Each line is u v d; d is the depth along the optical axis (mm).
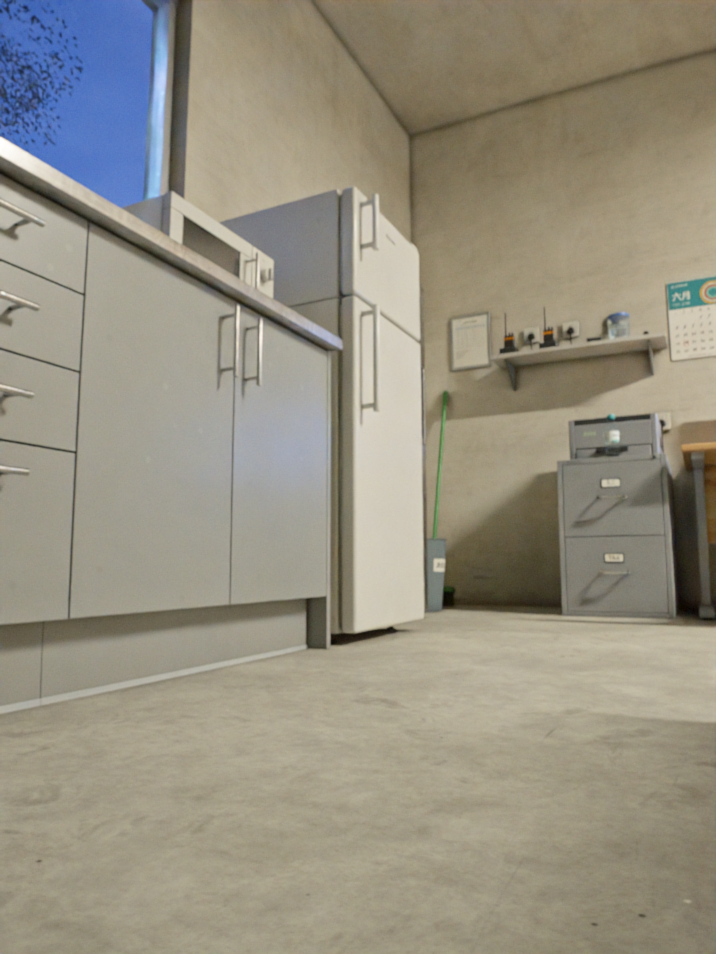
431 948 434
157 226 1722
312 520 1918
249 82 2797
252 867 553
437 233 4266
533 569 3778
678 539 3462
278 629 1851
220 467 1565
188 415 1477
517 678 1453
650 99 3755
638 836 609
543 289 3921
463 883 524
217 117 2589
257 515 1684
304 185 3160
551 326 3877
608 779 772
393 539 2282
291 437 1845
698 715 1085
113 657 1334
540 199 3985
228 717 1096
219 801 708
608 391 3697
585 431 3264
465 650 1918
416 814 671
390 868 551
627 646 1974
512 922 465
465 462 4023
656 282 3642
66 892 506
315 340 1967
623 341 3481
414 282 2594
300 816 667
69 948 431
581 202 3873
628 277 3712
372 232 2170
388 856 574
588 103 3914
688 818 649
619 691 1296
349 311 2134
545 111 4028
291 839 610
